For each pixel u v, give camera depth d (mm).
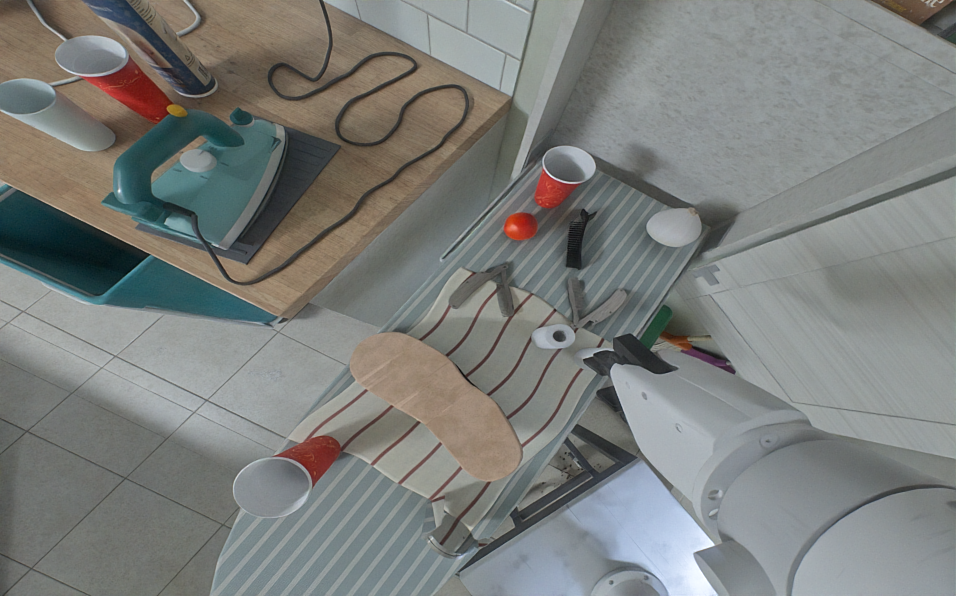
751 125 465
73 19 540
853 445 121
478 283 528
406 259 776
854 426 526
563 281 554
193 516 1165
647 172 630
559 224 576
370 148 557
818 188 458
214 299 907
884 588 79
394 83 590
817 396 556
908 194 332
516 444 364
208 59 555
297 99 556
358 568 430
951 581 74
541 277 551
